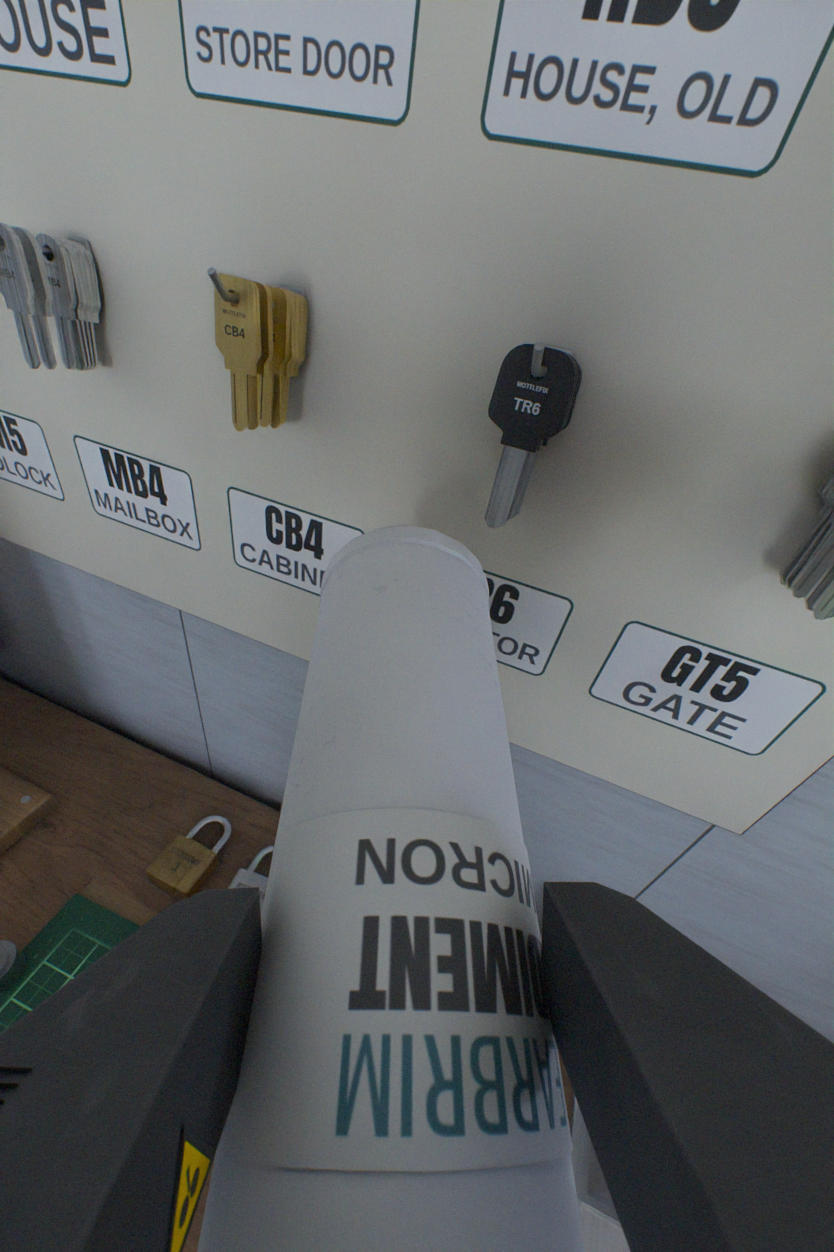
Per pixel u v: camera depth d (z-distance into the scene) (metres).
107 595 0.401
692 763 0.259
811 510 0.176
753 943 0.344
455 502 0.226
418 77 0.151
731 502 0.184
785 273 0.146
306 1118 0.067
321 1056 0.071
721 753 0.249
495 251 0.168
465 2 0.139
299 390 0.224
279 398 0.211
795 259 0.143
